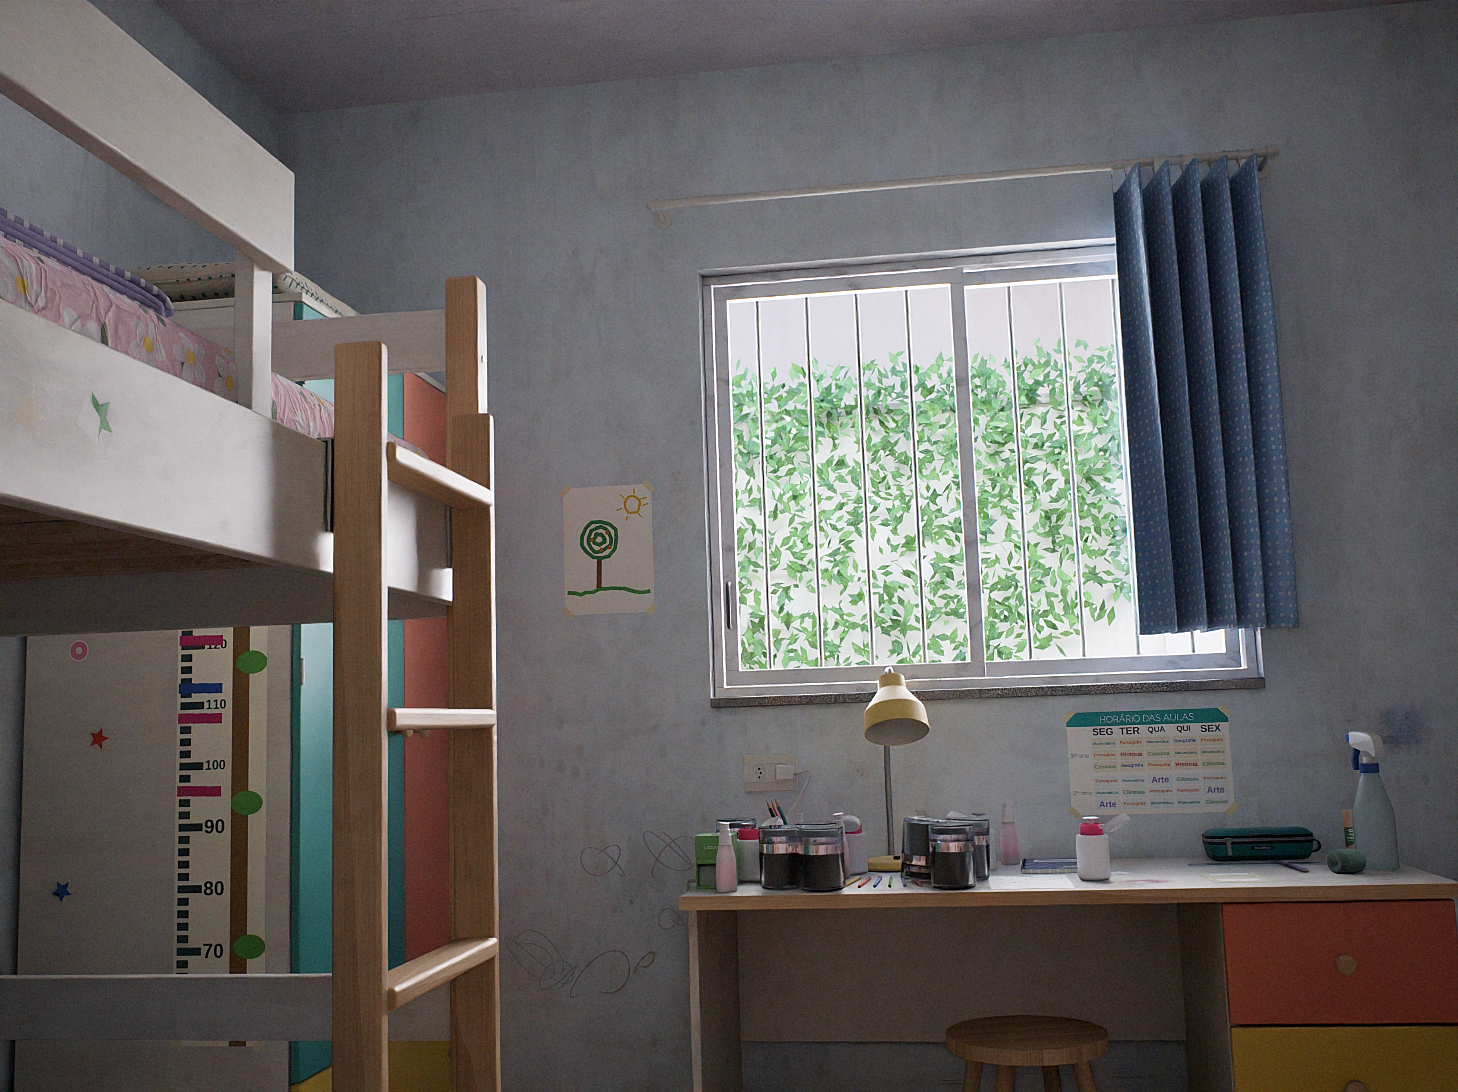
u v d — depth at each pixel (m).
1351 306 3.082
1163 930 2.937
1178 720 3.029
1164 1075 2.946
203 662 2.358
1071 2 3.098
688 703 3.190
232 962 2.288
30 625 1.902
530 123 3.420
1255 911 2.450
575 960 3.156
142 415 1.070
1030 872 2.763
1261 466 2.948
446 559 1.721
